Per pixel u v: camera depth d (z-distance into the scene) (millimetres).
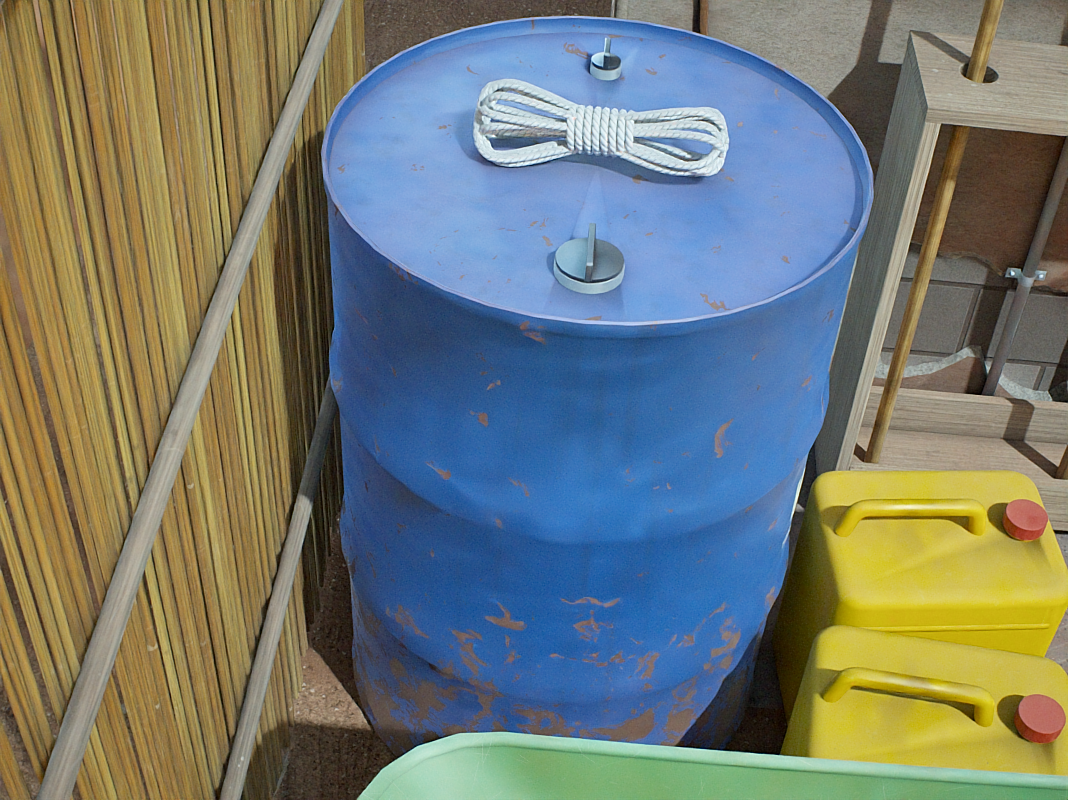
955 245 2302
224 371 1473
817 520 1927
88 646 1083
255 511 1690
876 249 2116
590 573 1620
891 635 1773
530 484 1532
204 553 1440
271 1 1582
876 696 1705
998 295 2380
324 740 2052
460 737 1388
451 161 1581
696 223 1522
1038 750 1658
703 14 2053
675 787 1393
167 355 1260
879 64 2098
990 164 2196
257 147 1541
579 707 1793
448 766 1379
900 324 2437
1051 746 1662
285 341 1789
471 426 1504
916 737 1665
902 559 1860
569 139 1548
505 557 1620
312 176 1842
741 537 1675
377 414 1604
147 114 1139
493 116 1541
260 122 1562
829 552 1875
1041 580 1844
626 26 1789
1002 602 1827
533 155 1562
